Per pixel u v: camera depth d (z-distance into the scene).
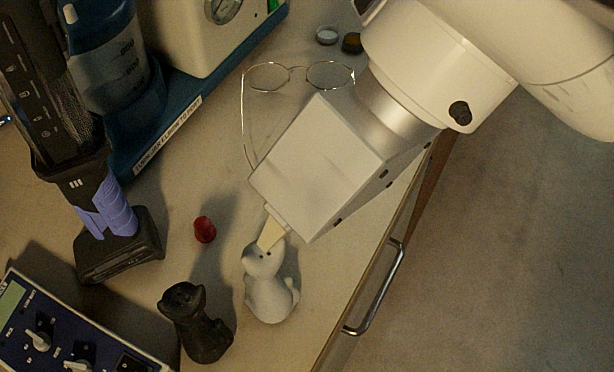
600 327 1.365
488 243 1.521
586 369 1.298
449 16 0.172
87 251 0.483
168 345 0.463
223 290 0.494
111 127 0.521
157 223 0.532
